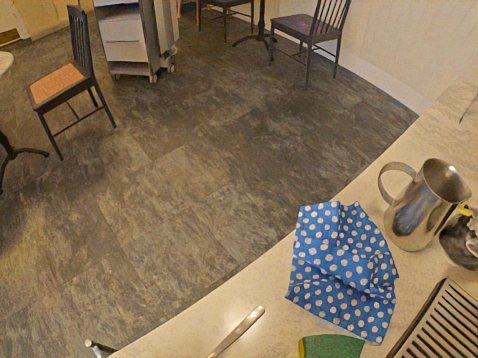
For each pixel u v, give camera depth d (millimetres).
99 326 1084
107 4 1705
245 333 287
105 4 1707
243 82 2221
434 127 509
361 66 2276
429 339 243
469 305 262
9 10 3174
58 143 1830
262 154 1721
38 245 1325
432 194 269
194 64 2427
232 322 296
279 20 2025
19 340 996
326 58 2535
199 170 1647
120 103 2087
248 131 1850
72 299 1154
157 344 277
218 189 1562
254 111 1982
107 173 1643
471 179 417
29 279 1194
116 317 1118
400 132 1869
